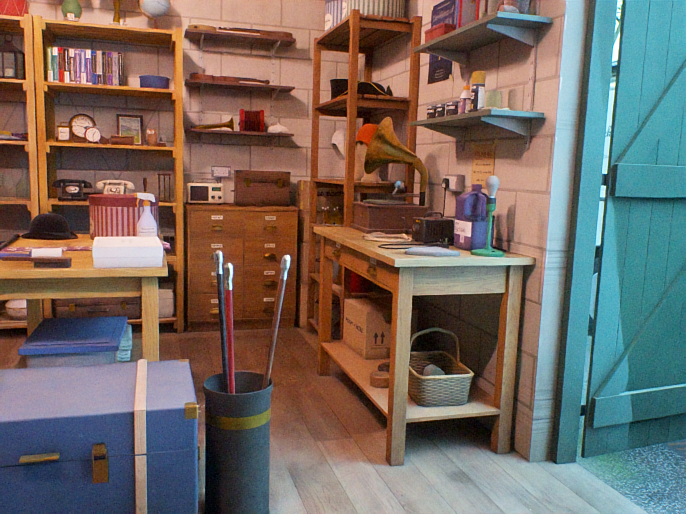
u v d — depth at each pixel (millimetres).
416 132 3756
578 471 2591
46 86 4021
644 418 2741
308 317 4625
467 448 2773
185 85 4640
